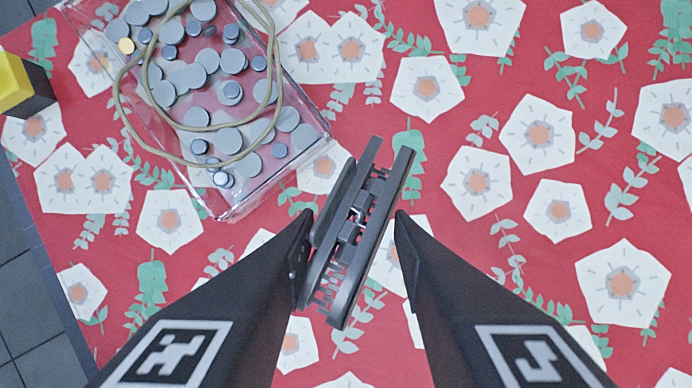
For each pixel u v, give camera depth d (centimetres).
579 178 39.5
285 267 8.6
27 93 40.0
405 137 40.9
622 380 38.5
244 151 40.5
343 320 11.1
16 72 39.3
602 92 39.6
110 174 43.2
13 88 38.6
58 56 44.2
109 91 43.5
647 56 39.3
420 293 8.7
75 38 44.1
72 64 44.0
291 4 42.3
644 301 38.6
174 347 5.2
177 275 42.3
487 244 40.0
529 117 40.0
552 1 40.2
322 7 42.0
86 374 43.0
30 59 44.4
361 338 40.6
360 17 41.7
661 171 38.9
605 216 39.2
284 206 41.6
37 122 44.1
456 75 40.7
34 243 44.0
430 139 40.7
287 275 8.8
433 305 7.2
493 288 7.0
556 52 40.0
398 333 40.3
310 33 42.0
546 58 40.1
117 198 43.1
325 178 41.4
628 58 39.5
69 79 44.0
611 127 39.4
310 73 41.9
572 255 39.3
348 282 11.3
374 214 12.3
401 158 13.7
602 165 39.4
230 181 41.1
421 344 40.1
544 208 39.7
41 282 132.6
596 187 39.3
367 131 41.2
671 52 39.2
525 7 40.4
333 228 12.2
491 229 40.0
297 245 9.9
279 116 41.0
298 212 41.5
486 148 40.3
